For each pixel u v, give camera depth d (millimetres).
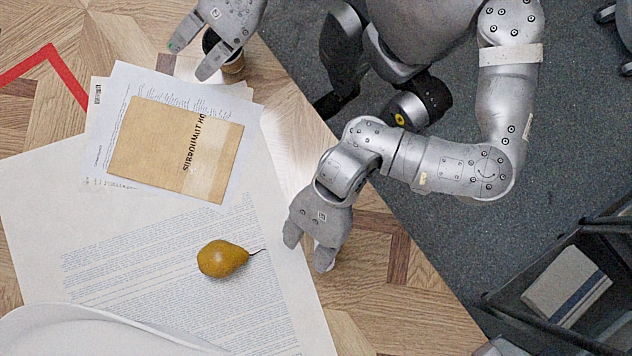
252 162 876
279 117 885
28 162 875
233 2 679
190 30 720
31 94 889
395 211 1672
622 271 1491
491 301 1442
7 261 857
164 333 804
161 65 895
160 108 881
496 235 1663
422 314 848
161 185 865
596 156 1693
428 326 846
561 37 1739
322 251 675
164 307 848
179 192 863
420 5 637
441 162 550
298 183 872
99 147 877
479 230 1665
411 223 1667
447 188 550
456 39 694
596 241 1508
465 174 545
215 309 848
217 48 724
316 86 1719
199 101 886
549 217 1670
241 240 861
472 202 577
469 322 847
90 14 906
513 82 559
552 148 1696
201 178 867
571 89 1719
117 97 888
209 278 854
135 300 849
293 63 1728
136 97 883
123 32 902
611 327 1469
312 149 879
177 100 887
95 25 903
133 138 873
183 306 848
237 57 811
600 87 1720
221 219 865
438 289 853
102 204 867
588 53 1733
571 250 1480
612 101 1714
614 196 1679
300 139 881
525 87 559
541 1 1753
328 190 610
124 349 827
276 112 886
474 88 1719
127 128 873
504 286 1475
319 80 1721
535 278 1500
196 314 847
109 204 867
